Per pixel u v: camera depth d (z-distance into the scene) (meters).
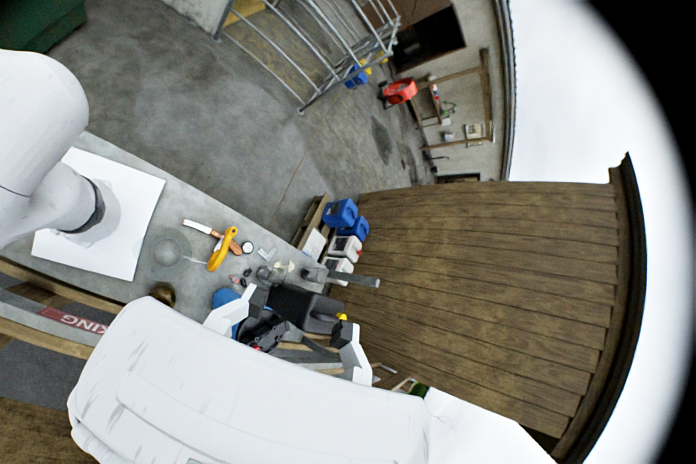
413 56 2.810
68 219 0.153
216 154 1.062
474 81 1.817
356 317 1.678
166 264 0.440
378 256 1.719
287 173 1.462
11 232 0.064
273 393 0.070
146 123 0.713
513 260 0.763
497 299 0.808
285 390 0.072
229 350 0.078
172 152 0.879
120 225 0.333
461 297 1.023
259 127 1.197
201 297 0.521
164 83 0.671
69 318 0.159
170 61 0.618
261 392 0.069
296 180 1.536
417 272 1.362
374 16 1.488
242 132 1.128
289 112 1.323
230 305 0.104
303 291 0.546
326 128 1.640
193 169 0.996
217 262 0.444
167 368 0.064
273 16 0.837
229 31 0.724
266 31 0.889
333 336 0.121
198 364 0.069
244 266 0.597
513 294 0.724
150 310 0.078
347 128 1.859
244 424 0.058
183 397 0.058
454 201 1.221
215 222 0.508
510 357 0.633
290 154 1.438
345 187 1.990
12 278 0.375
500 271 0.830
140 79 0.566
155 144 0.796
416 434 0.064
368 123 2.152
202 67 0.764
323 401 0.072
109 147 0.269
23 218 0.075
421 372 1.064
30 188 0.066
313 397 0.072
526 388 0.484
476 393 0.718
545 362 0.444
